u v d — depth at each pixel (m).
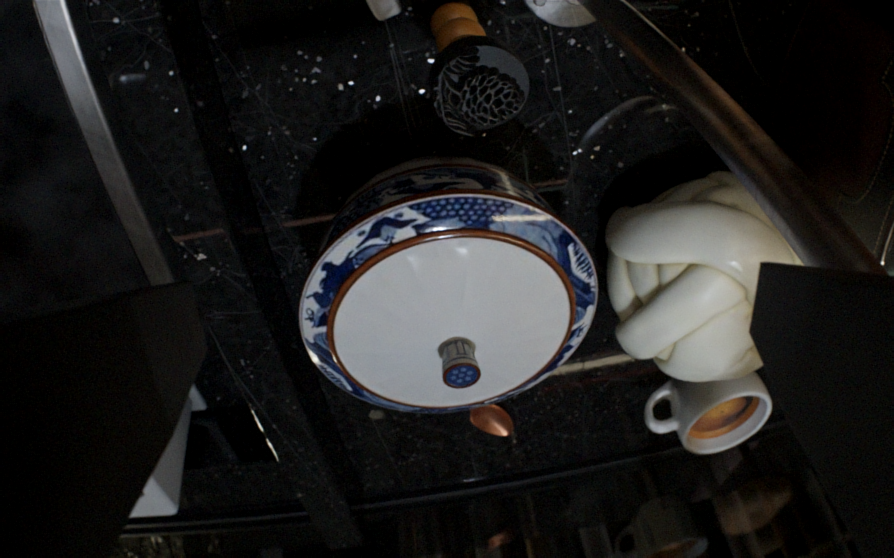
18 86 0.206
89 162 0.235
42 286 0.271
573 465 0.510
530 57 0.284
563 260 0.256
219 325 0.301
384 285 0.247
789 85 0.290
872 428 0.052
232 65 0.265
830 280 0.058
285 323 0.344
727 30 0.283
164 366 0.070
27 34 0.194
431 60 0.279
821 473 0.061
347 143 0.301
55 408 0.051
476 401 0.303
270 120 0.286
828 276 0.059
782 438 0.548
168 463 0.415
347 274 0.246
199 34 0.246
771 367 0.073
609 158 0.325
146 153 0.236
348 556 0.574
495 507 0.542
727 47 0.289
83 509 0.054
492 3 0.264
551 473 0.506
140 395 0.065
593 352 0.423
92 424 0.057
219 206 0.259
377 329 0.259
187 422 0.466
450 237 0.238
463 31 0.238
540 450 0.491
